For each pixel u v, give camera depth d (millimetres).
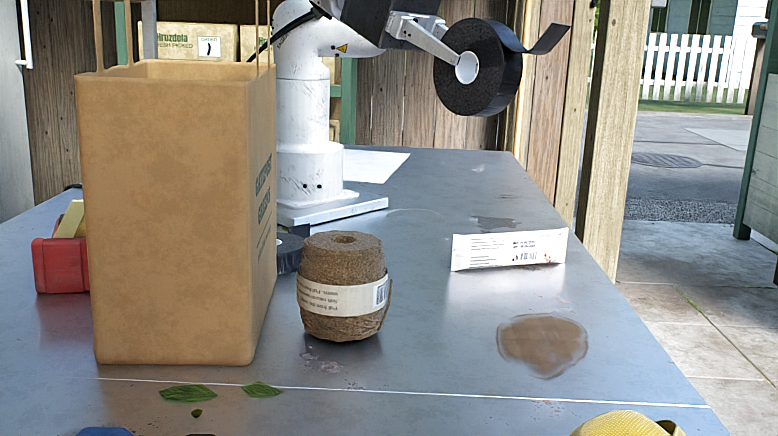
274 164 745
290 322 687
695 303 3189
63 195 1107
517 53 616
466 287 794
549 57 3156
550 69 3169
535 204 1165
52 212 1015
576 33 3115
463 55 640
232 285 579
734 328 2940
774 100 3854
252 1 3045
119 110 540
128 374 578
